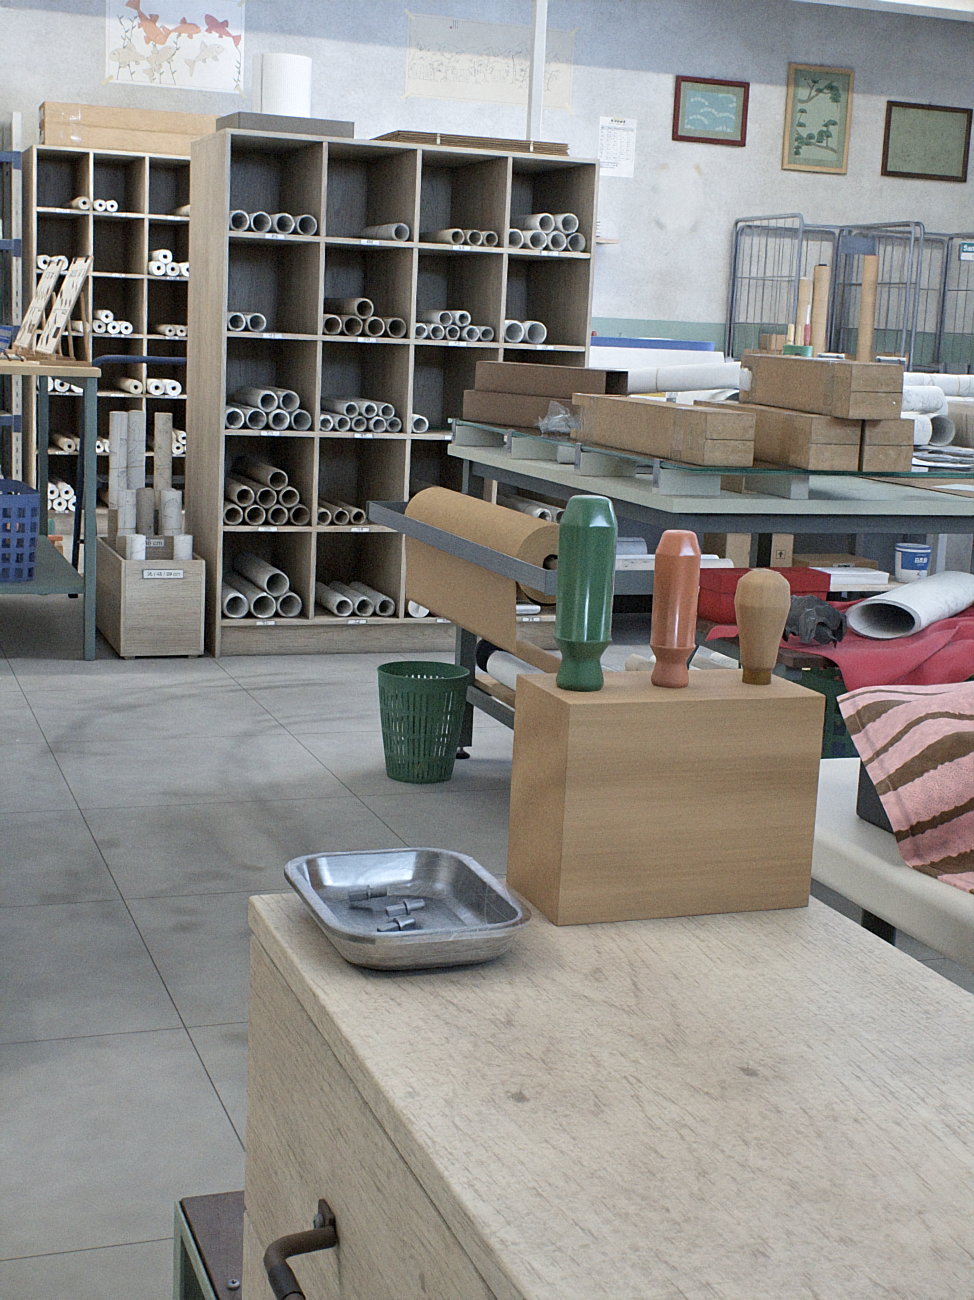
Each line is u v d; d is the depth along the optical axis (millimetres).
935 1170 635
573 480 3518
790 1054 732
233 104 8645
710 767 887
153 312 8688
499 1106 670
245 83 8646
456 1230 602
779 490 3232
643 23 9275
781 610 910
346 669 5348
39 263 7866
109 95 8443
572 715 856
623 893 884
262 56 8235
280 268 5775
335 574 6060
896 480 3709
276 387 5855
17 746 4237
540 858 893
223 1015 2676
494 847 3600
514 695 4107
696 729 881
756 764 896
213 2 8525
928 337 10193
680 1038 743
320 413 5653
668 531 895
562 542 874
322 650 5575
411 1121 654
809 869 918
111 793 3866
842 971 831
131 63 8449
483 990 786
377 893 884
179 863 3400
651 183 9451
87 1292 1908
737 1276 557
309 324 5438
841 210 9860
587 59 9207
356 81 8826
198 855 3456
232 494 5402
